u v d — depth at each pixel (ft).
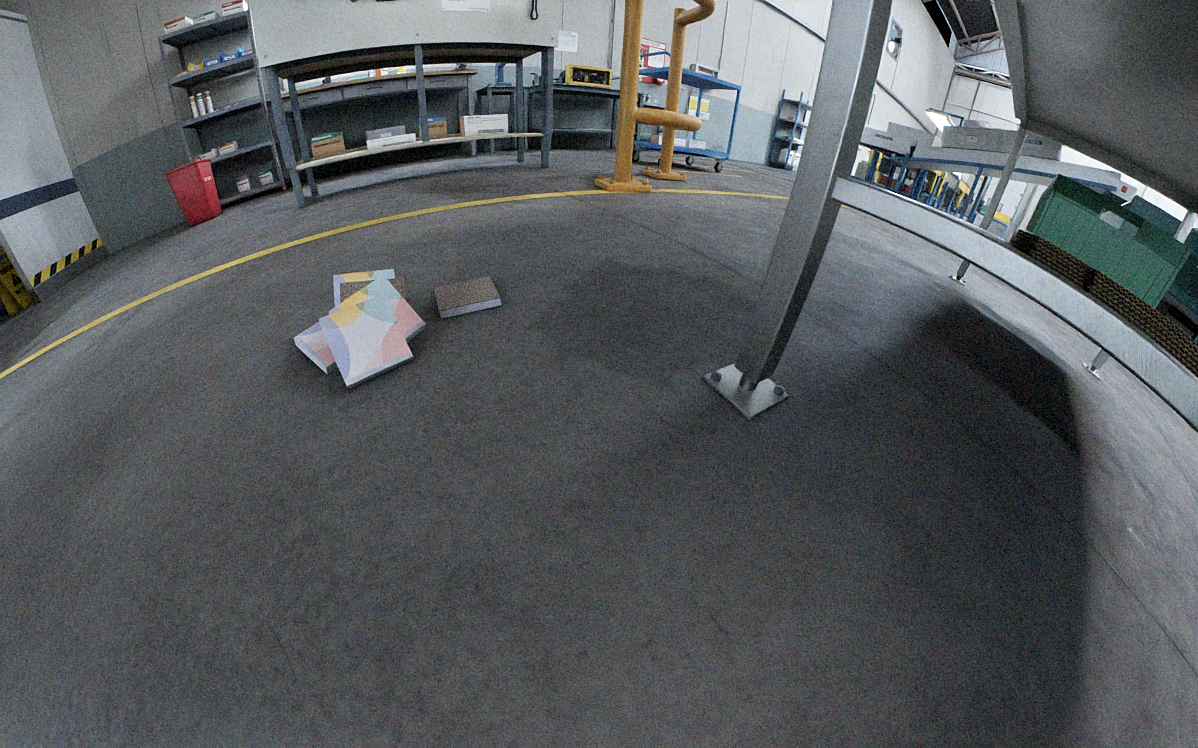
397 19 3.610
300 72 4.200
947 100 24.374
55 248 3.629
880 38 0.521
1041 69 1.054
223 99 6.020
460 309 1.827
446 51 5.131
